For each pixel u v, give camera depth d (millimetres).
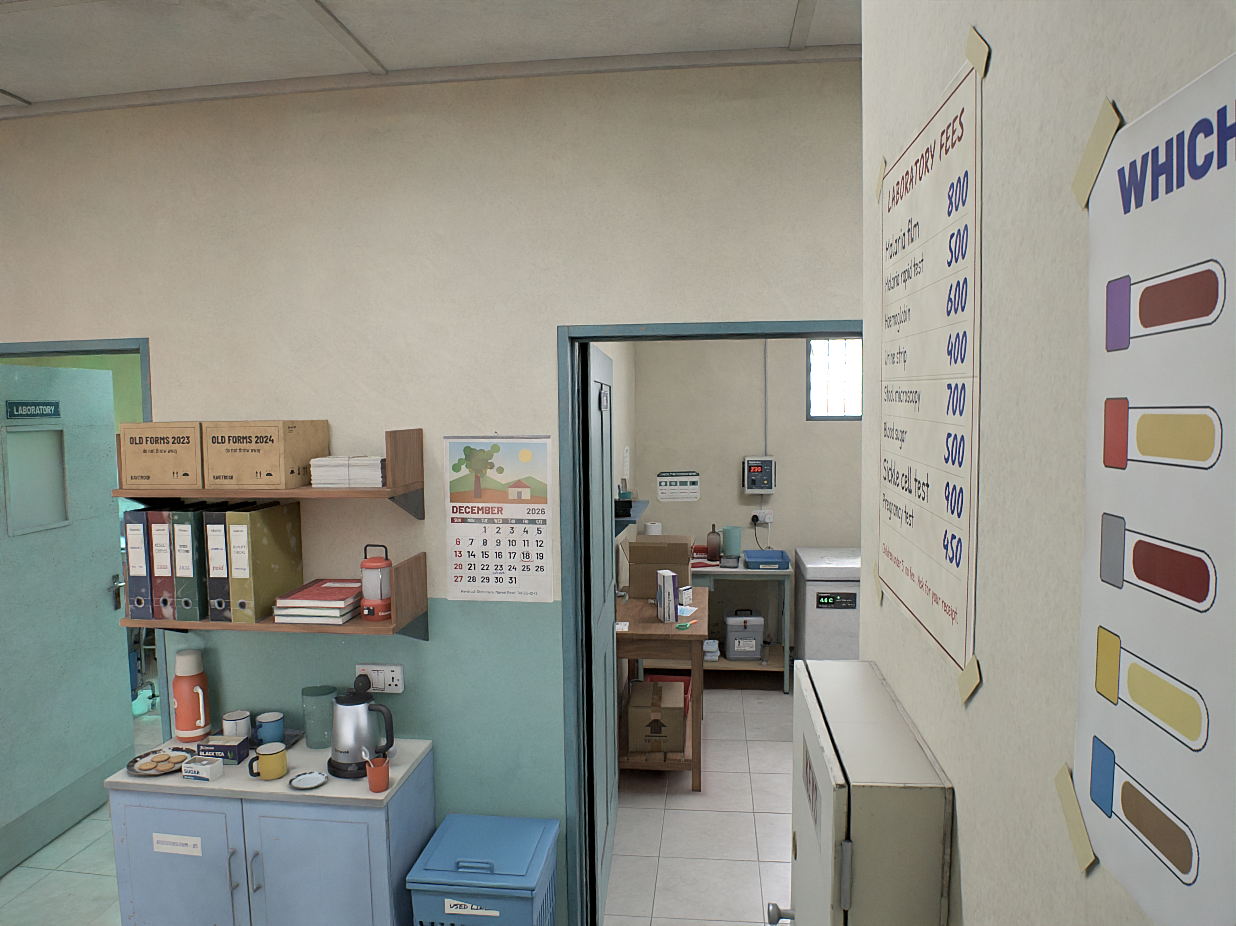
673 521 5759
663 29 2153
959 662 534
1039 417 406
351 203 2452
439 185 2419
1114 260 323
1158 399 291
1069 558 371
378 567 2285
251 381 2528
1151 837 292
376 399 2488
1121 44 314
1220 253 252
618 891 3055
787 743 4399
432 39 2190
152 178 2516
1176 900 274
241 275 2507
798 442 5626
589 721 2628
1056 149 380
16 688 3199
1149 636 297
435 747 2549
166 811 2235
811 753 680
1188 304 271
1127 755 312
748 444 5664
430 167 2418
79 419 3593
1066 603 374
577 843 2532
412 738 2556
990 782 475
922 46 619
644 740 3942
